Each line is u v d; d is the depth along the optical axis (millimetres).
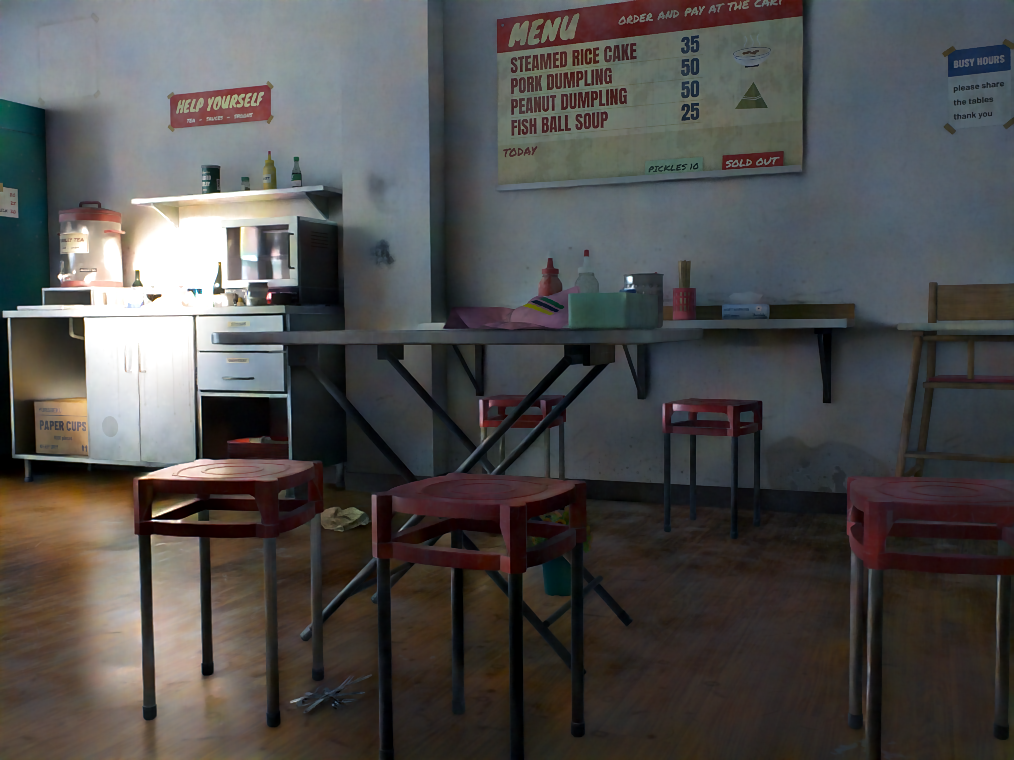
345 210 4611
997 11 3674
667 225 4188
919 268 3821
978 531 1809
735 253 4086
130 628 2537
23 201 5323
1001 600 1801
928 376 3694
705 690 2074
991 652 2294
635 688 2089
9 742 1839
